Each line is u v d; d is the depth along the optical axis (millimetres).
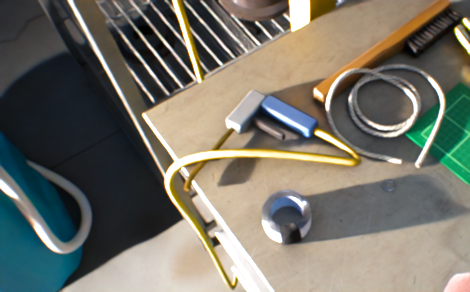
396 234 691
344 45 851
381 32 867
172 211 1632
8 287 1342
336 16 883
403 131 762
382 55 818
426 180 732
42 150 1729
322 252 676
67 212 1622
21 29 1987
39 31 1984
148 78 1756
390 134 760
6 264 1271
